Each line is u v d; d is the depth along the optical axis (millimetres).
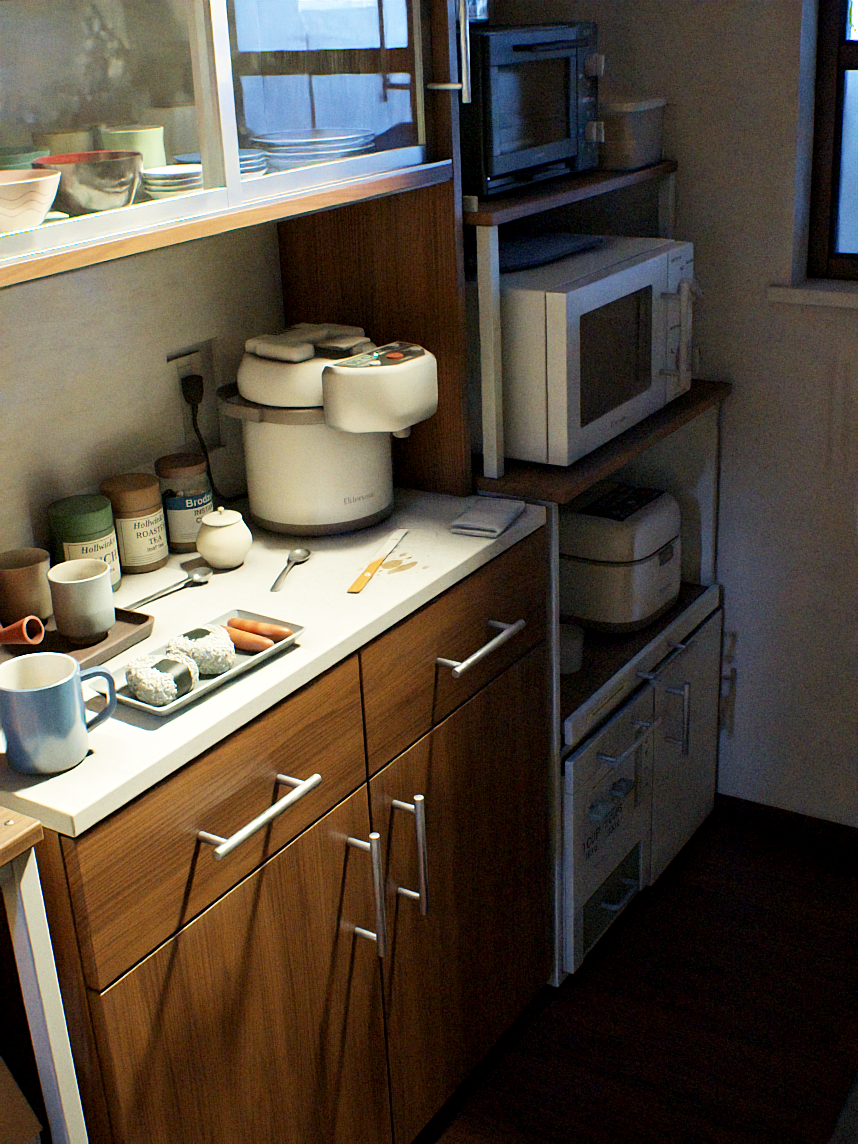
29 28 1593
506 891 2063
